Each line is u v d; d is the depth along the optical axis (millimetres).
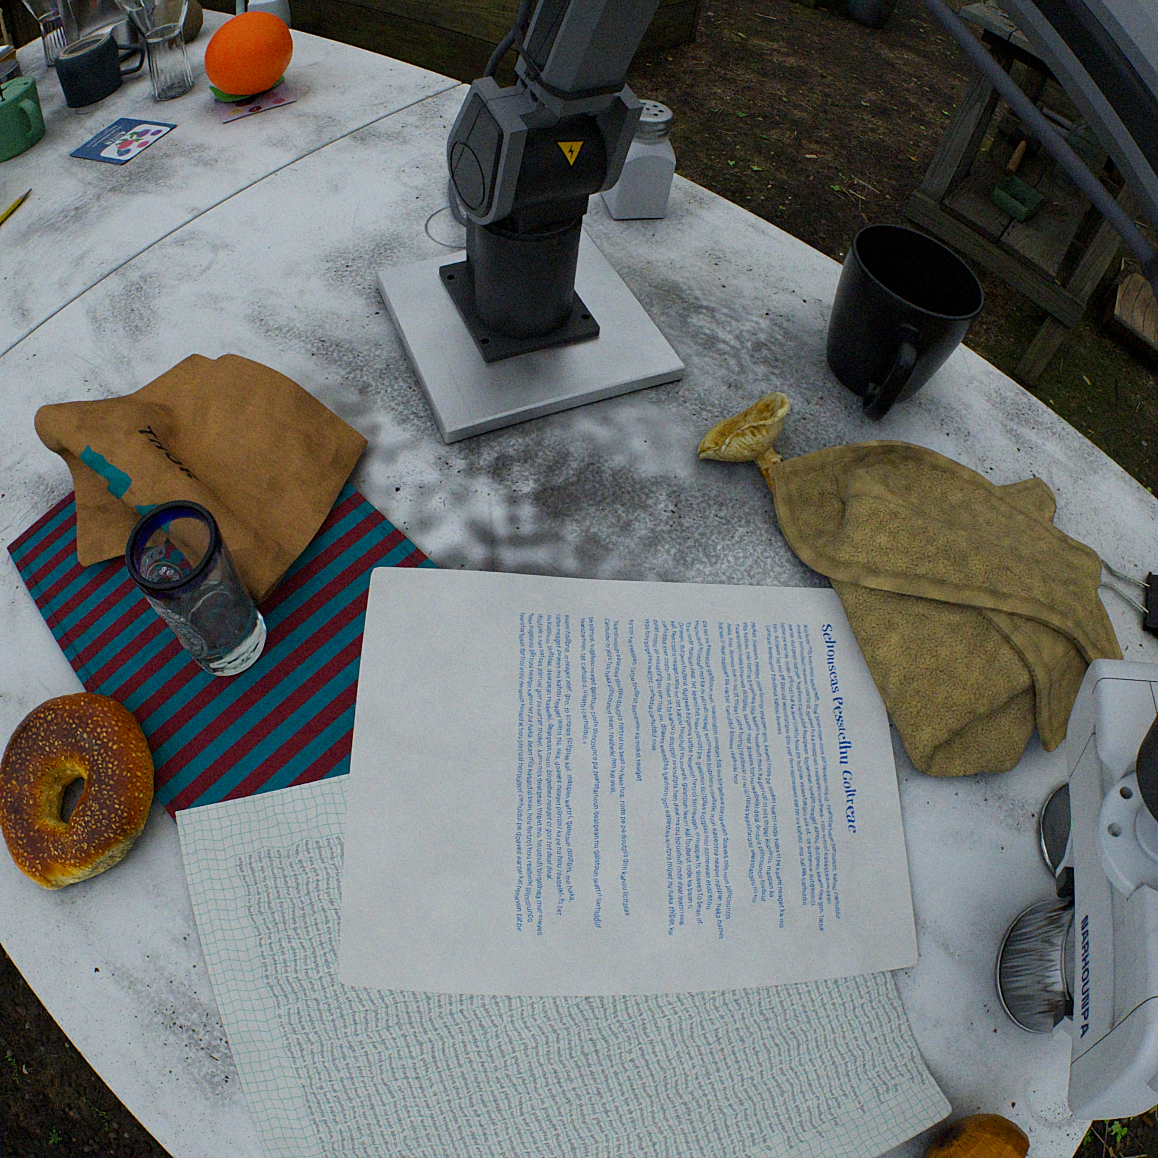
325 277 540
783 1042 322
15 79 594
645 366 501
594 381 489
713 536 459
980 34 3355
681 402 508
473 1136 286
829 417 517
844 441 508
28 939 299
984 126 1500
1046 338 1576
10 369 476
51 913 309
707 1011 326
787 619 435
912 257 499
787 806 380
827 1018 329
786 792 384
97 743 325
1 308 509
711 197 637
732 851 364
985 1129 265
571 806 368
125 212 576
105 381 476
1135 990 188
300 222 573
